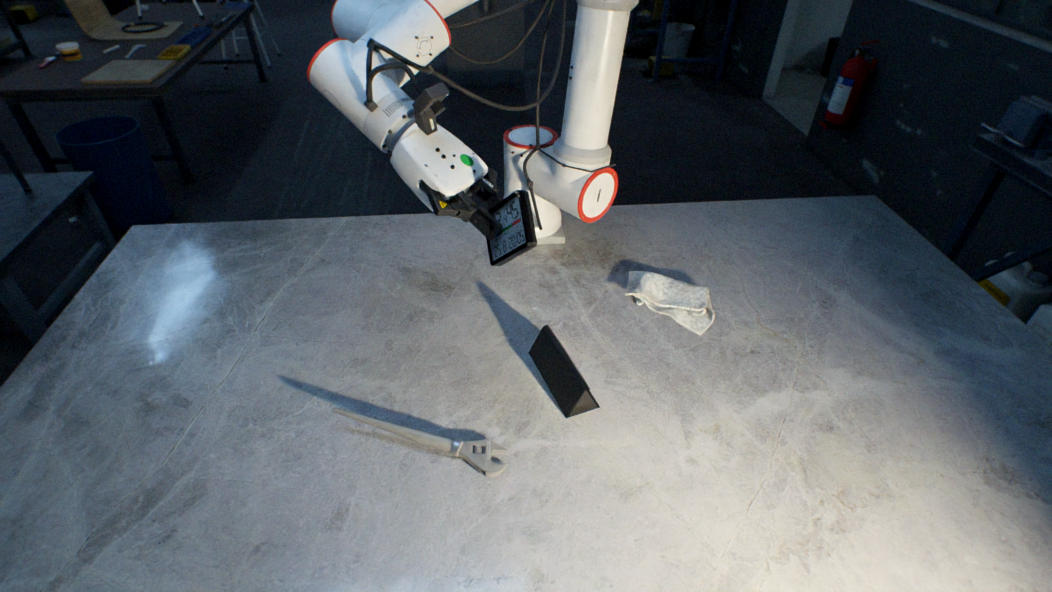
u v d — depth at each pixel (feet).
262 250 4.132
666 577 2.358
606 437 2.901
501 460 2.784
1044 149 5.645
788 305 3.751
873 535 2.517
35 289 8.387
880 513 2.600
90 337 3.399
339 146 12.364
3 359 7.283
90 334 3.419
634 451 2.838
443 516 2.550
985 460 2.834
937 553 2.458
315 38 18.720
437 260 4.074
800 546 2.472
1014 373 3.305
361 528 2.500
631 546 2.458
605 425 2.960
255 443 2.835
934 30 9.133
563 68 16.773
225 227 4.360
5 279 6.656
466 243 4.250
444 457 2.791
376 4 2.625
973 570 2.404
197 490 2.628
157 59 10.800
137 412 2.971
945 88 8.993
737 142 12.902
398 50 2.484
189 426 2.908
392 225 4.425
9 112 13.488
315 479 2.684
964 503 2.647
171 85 10.100
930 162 9.372
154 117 13.412
